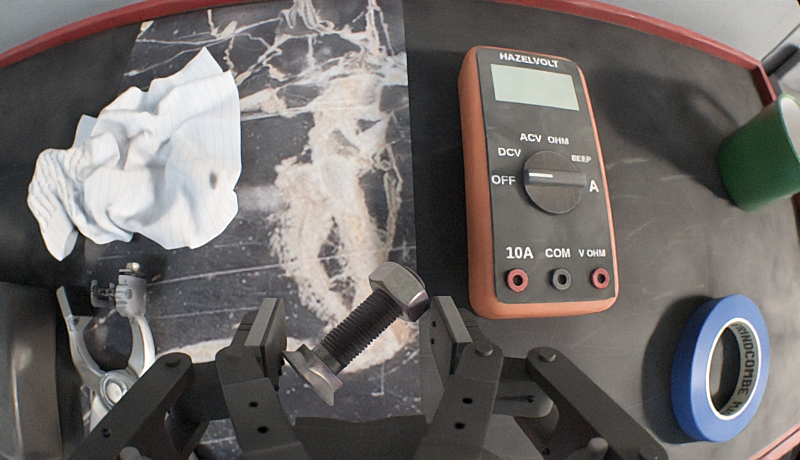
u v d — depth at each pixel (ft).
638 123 0.955
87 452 0.205
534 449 0.731
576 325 0.805
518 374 0.370
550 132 0.774
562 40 1.011
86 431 0.667
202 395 0.339
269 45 0.944
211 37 0.948
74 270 0.769
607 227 0.728
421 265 0.823
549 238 0.715
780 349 0.803
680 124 0.971
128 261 0.783
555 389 0.320
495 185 0.736
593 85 0.975
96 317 0.743
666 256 0.858
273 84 0.913
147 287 0.772
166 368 0.328
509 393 0.367
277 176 0.852
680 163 0.934
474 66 0.814
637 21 1.026
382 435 0.278
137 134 0.827
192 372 0.342
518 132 0.769
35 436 0.548
